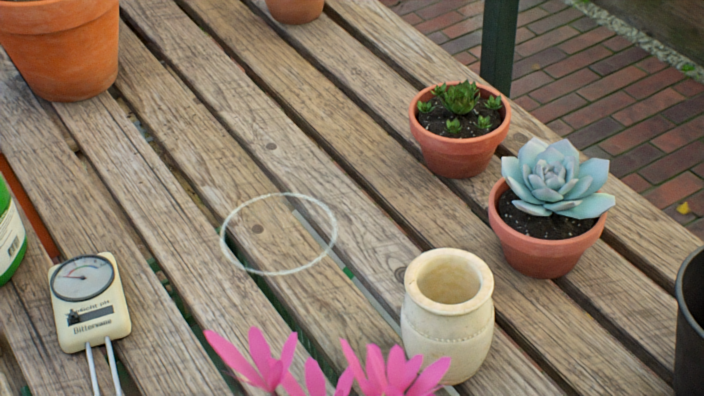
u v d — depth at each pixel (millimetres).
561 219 787
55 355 773
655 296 794
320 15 1162
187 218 891
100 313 776
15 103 1044
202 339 1410
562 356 750
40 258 859
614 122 2256
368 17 1153
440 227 867
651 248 836
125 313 779
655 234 849
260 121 1002
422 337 687
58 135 997
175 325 791
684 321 647
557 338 764
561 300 795
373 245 853
